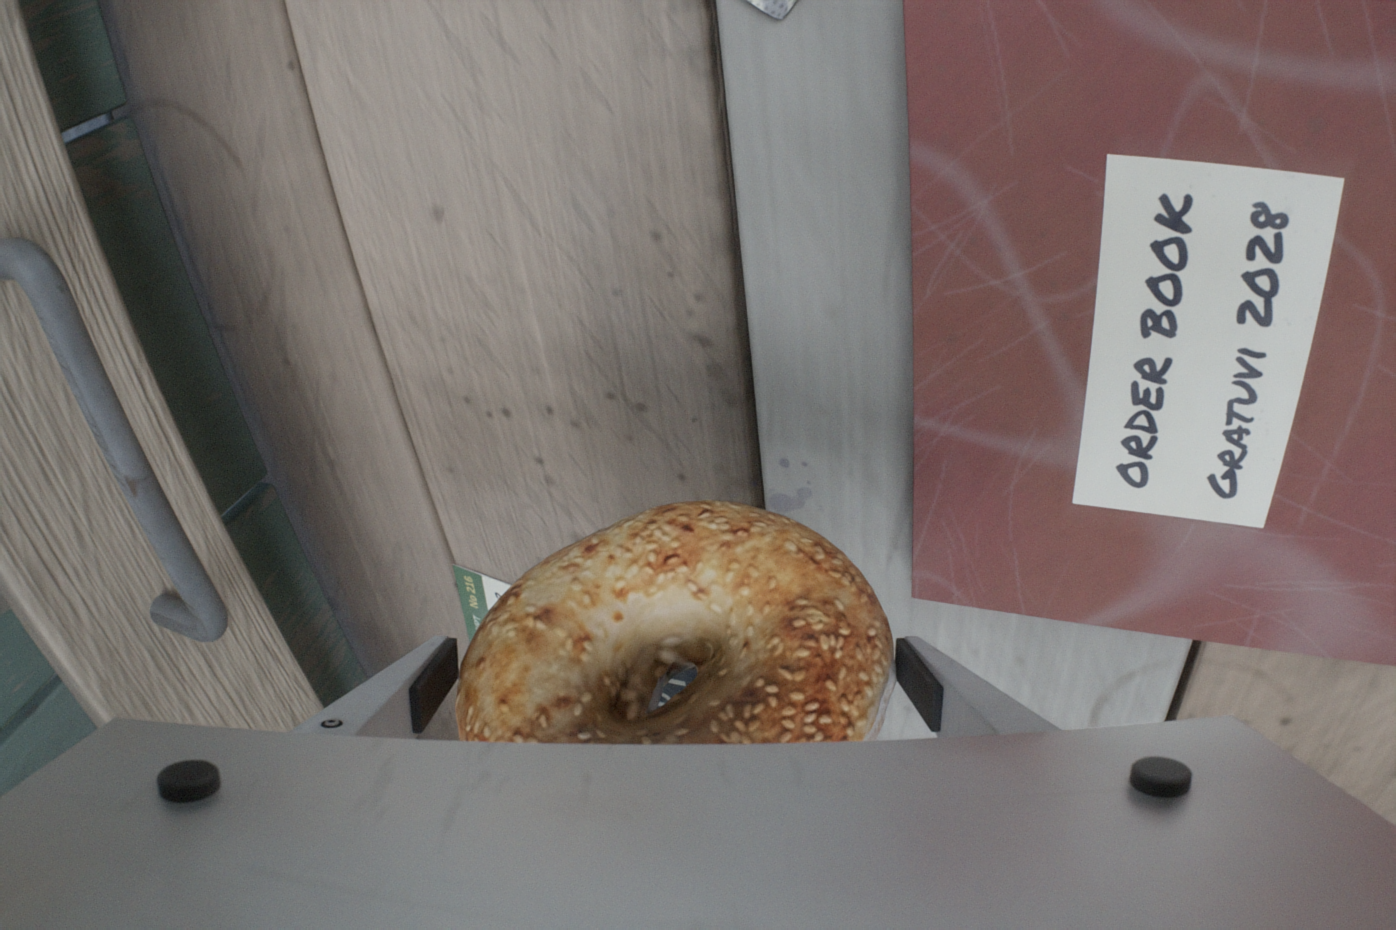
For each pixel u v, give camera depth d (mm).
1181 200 178
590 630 185
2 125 217
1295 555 217
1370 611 217
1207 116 166
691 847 70
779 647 180
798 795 79
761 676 177
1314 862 62
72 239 251
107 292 268
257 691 359
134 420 287
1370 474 196
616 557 194
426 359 314
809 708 174
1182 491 219
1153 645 272
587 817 74
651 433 296
